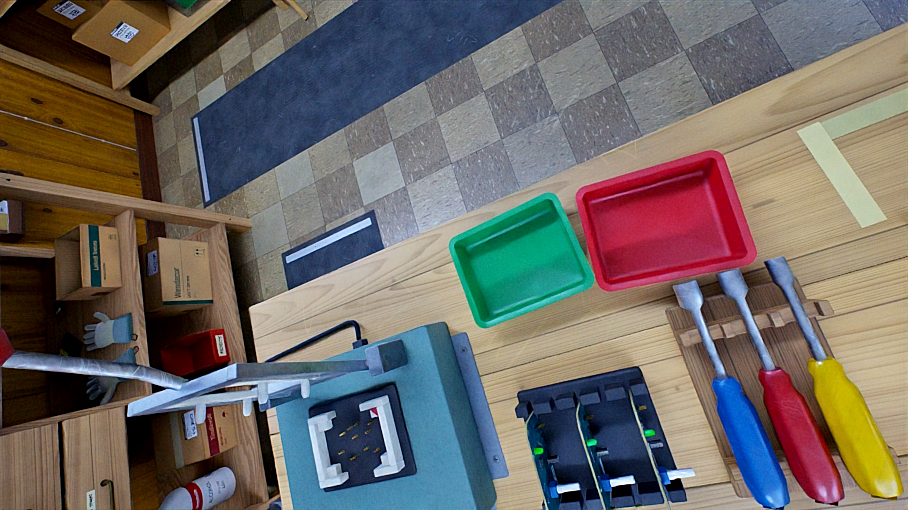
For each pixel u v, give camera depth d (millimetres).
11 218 1469
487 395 399
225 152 1953
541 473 318
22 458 906
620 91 1261
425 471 357
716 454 321
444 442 353
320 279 498
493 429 390
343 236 1610
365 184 1605
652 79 1228
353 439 386
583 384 356
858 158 308
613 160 379
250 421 1481
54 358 202
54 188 1173
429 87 1542
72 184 1766
